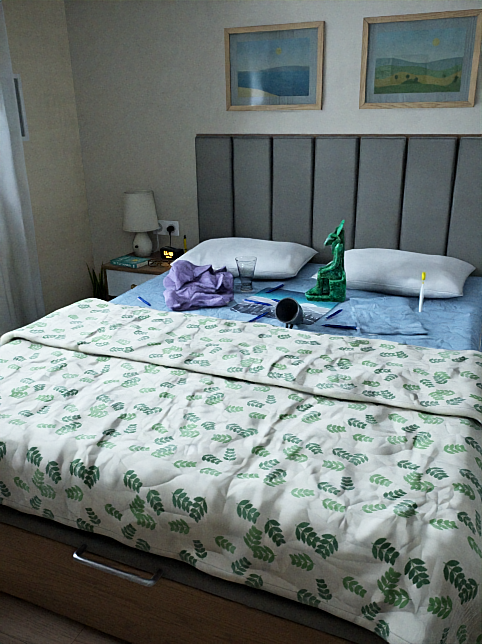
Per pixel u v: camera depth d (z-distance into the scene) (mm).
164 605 1411
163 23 2944
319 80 2714
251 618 1302
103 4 3040
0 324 2689
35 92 3021
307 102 2778
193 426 1465
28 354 1913
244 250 2702
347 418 1473
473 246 2640
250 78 2849
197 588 1340
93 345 1901
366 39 2575
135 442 1395
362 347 1839
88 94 3259
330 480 1244
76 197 3420
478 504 1186
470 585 1028
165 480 1259
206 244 2846
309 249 2850
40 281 2956
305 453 1339
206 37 2880
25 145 3004
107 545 1425
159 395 1616
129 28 3027
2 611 1665
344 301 2383
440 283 2288
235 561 1210
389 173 2683
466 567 1027
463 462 1279
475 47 2419
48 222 3231
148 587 1412
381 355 1789
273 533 1158
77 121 3345
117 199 3419
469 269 2523
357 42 2611
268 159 2898
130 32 3033
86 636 1581
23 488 1430
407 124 2643
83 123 3336
